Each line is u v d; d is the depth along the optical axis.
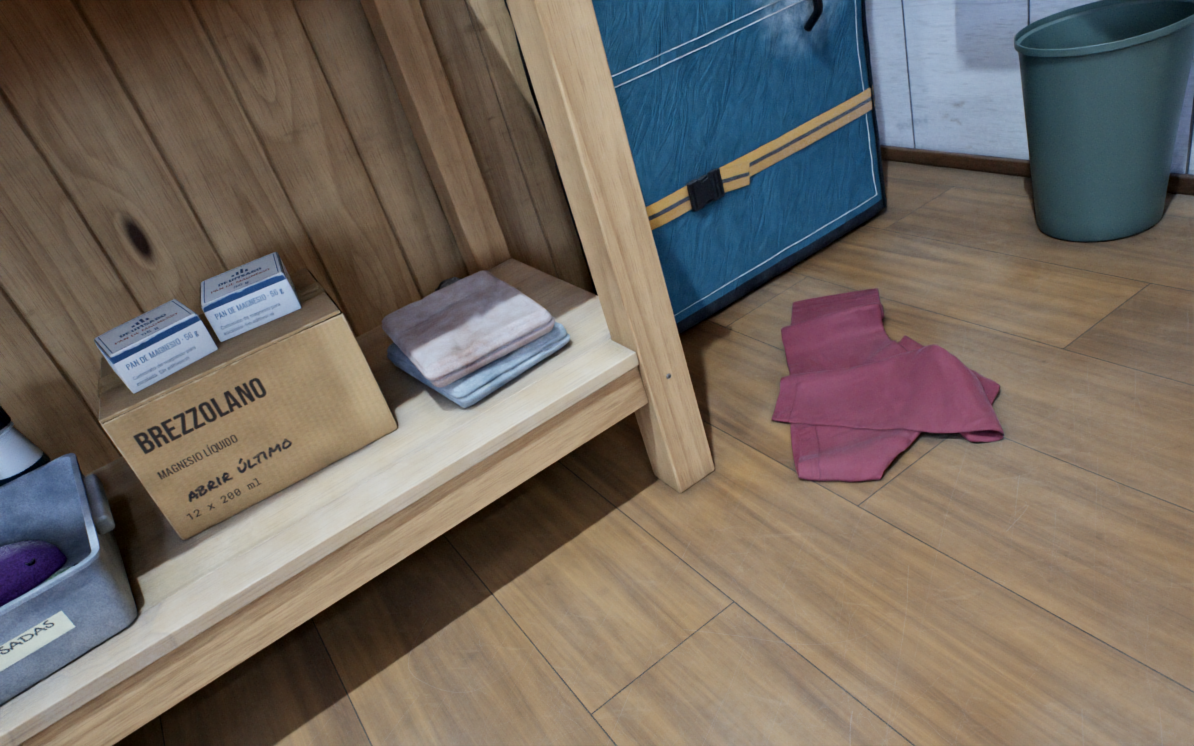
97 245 1.105
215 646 0.808
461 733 0.858
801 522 0.971
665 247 1.334
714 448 1.131
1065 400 1.022
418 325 1.051
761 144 1.375
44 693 0.756
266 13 1.130
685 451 1.053
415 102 1.189
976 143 1.611
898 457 1.018
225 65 1.124
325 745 0.895
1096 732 0.689
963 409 1.018
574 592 0.978
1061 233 1.322
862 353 1.215
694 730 0.787
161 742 0.968
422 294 1.364
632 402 0.996
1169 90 1.171
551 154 1.411
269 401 0.893
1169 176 1.347
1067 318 1.158
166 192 1.128
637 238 0.918
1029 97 1.256
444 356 0.949
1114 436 0.952
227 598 0.796
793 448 1.084
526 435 0.928
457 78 1.290
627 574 0.979
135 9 1.055
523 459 0.935
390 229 1.302
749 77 1.324
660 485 1.097
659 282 0.952
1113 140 1.202
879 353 1.176
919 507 0.941
